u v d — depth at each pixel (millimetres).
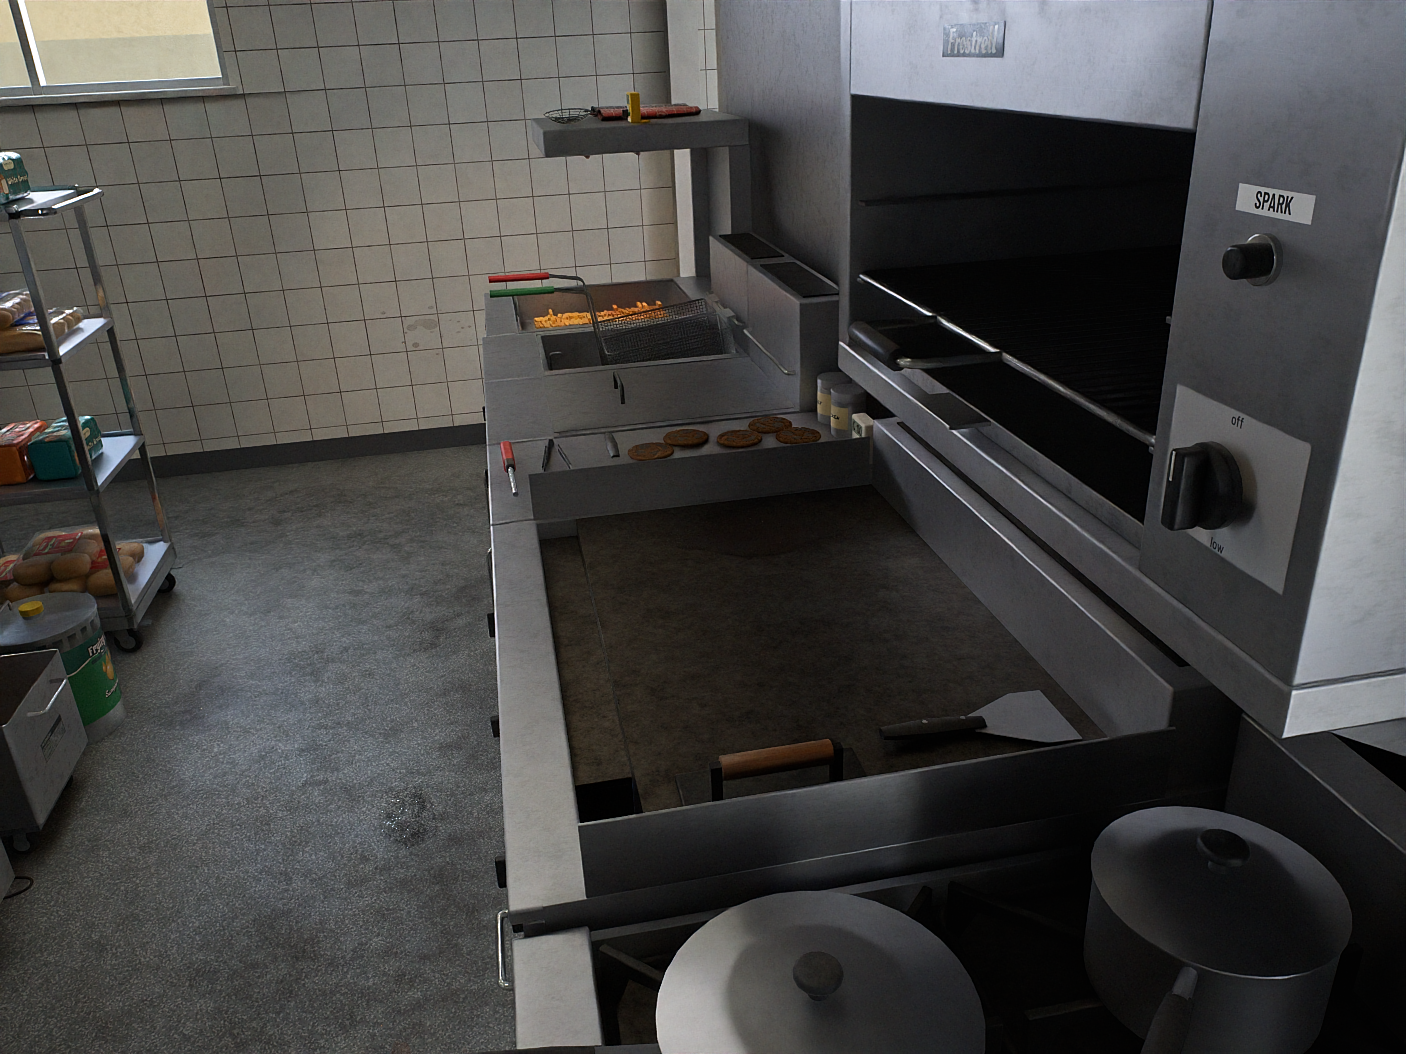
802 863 1032
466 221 4501
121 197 4218
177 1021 2000
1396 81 409
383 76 4231
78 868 2397
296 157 4283
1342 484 467
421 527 4050
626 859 989
